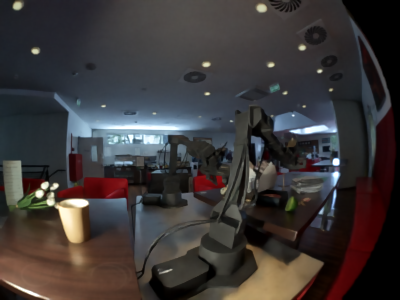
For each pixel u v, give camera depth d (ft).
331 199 4.181
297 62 4.498
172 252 1.244
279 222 1.006
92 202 2.070
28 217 1.091
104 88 9.128
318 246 2.423
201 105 13.263
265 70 6.252
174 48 5.540
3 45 2.305
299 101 9.227
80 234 0.921
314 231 3.510
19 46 3.008
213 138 28.131
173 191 2.966
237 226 0.876
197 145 1.864
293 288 0.340
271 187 2.332
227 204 1.018
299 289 0.291
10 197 1.246
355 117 4.333
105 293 0.446
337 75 3.323
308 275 0.356
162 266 0.837
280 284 0.457
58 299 0.293
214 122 20.109
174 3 3.027
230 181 1.092
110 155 22.974
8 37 2.126
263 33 3.598
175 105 13.356
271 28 3.148
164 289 0.625
